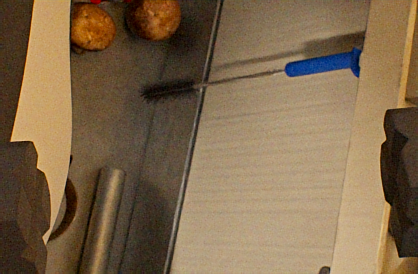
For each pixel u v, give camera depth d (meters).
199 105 0.720
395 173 0.131
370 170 0.420
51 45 0.178
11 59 0.160
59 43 0.184
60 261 0.685
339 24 0.633
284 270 0.594
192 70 0.740
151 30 0.731
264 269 0.608
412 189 0.118
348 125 0.594
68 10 0.189
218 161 0.682
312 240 0.584
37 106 0.178
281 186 0.622
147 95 0.700
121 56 0.743
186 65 0.749
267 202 0.628
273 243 0.610
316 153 0.608
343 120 0.599
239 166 0.662
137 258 0.712
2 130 0.167
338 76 0.616
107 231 0.691
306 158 0.613
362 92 0.441
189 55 0.750
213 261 0.649
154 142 0.747
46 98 0.182
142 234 0.717
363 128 0.432
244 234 0.634
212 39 0.736
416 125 0.125
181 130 0.724
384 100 0.428
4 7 0.149
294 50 0.659
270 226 0.618
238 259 0.630
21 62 0.163
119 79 0.740
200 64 0.735
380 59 0.439
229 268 0.634
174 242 0.690
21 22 0.157
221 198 0.666
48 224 0.138
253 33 0.702
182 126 0.725
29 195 0.130
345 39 0.623
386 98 0.428
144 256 0.706
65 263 0.688
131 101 0.747
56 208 0.209
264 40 0.689
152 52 0.767
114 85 0.735
